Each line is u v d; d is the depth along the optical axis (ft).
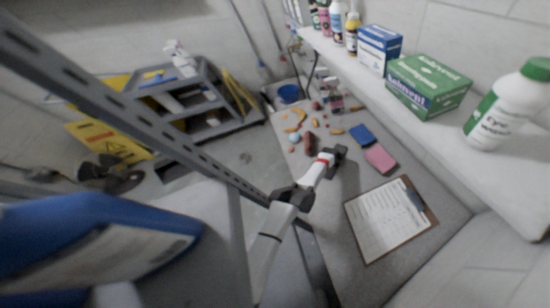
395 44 1.500
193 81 4.880
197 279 0.808
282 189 1.611
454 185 2.349
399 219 2.214
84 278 0.613
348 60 2.008
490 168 1.005
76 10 4.104
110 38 4.637
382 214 2.258
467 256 1.267
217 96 5.481
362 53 1.796
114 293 0.778
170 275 0.819
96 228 0.554
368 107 3.675
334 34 2.172
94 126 5.036
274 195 1.492
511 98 0.794
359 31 1.663
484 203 2.021
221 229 0.952
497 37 1.229
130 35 4.786
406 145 2.993
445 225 2.170
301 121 3.524
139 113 0.721
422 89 1.145
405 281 1.810
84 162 4.492
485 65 1.375
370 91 1.565
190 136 6.157
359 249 2.000
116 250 0.621
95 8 4.222
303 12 3.306
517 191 0.908
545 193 0.899
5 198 3.752
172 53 4.559
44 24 4.004
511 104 0.804
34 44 0.490
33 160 4.225
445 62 1.665
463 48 1.464
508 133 0.926
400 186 2.521
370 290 1.765
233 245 0.905
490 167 1.009
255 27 6.185
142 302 0.757
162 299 0.763
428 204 2.350
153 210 0.738
